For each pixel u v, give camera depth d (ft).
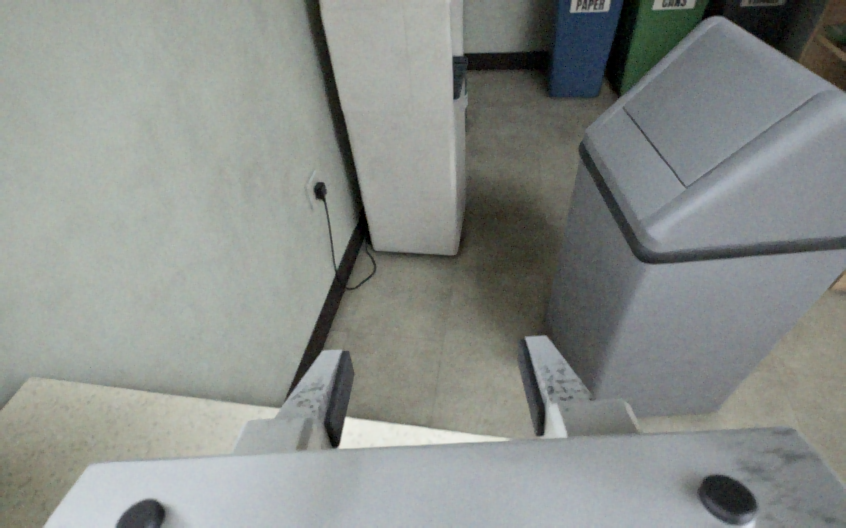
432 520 0.190
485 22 8.228
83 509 0.213
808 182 1.962
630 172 2.465
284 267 3.589
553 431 0.277
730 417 3.659
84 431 1.404
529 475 0.203
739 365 3.111
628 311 2.615
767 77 2.017
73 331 1.816
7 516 1.242
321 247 4.315
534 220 5.568
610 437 0.215
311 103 3.886
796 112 1.847
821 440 3.476
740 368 3.142
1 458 1.364
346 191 4.909
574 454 0.209
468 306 4.700
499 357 4.237
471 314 4.622
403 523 0.190
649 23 6.692
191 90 2.403
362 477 0.211
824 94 1.793
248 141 2.968
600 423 0.267
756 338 2.867
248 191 3.007
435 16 3.334
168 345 2.356
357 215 5.343
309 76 3.813
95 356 1.925
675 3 6.444
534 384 0.336
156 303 2.253
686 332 2.786
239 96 2.836
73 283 1.803
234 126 2.804
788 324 2.764
